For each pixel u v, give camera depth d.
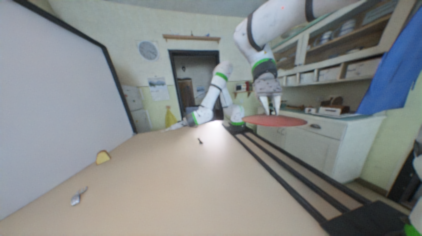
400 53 0.732
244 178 0.467
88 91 0.756
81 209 0.411
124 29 1.517
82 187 0.514
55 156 0.554
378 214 0.305
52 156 0.545
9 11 0.528
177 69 3.303
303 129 1.299
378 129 1.060
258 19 0.315
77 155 0.638
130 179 0.526
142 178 0.523
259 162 0.550
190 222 0.327
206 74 3.564
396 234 0.246
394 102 0.881
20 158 0.468
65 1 1.352
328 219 0.313
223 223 0.317
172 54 1.799
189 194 0.416
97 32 1.465
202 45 1.809
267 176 0.468
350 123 0.908
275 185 0.422
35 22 0.589
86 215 0.388
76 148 0.637
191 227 0.315
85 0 1.380
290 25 0.286
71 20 1.393
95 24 1.444
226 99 1.042
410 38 0.710
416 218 0.213
